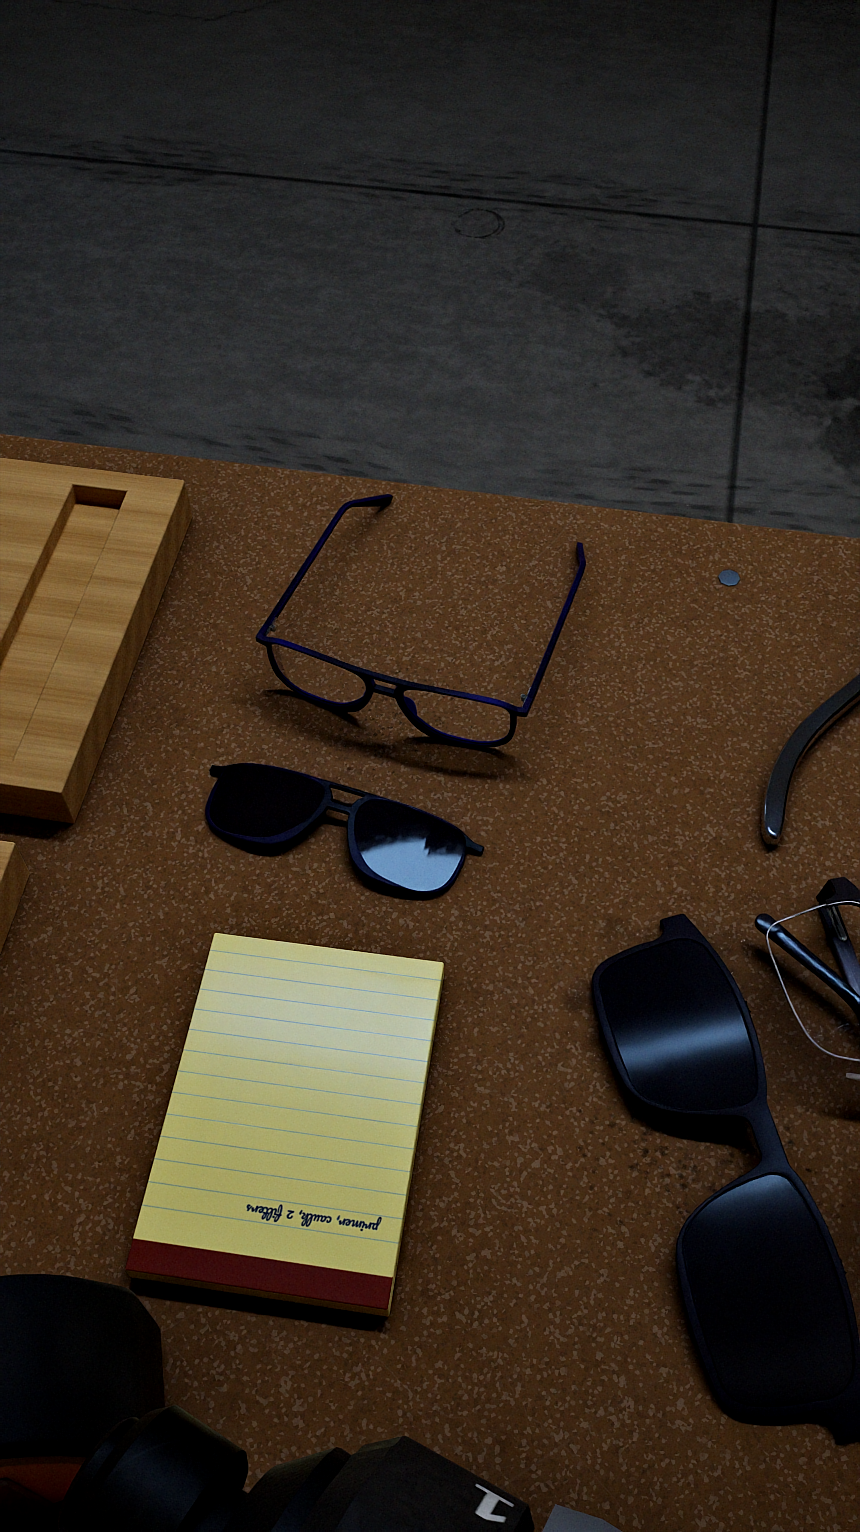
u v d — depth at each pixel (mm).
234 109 2293
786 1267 361
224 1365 359
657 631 495
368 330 1976
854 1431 346
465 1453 347
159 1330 354
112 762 465
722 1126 393
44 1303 303
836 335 1961
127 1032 411
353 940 427
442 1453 347
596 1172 386
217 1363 359
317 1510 167
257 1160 380
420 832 444
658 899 434
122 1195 384
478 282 2034
